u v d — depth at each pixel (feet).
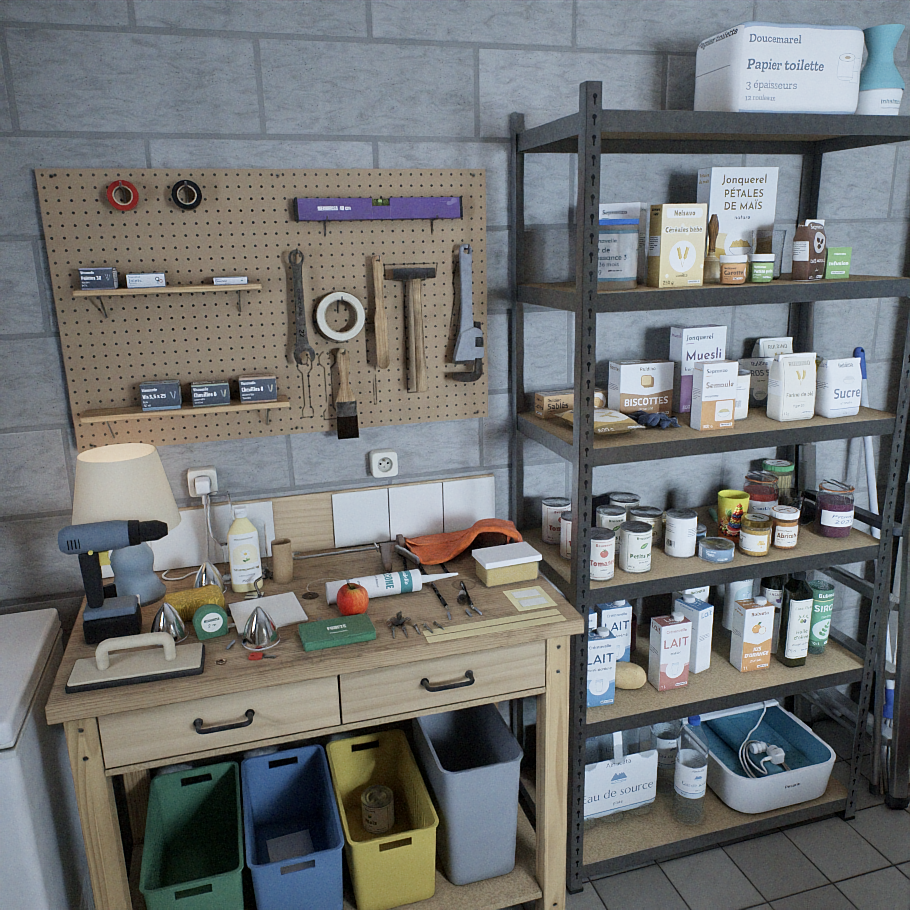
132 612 5.272
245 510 5.870
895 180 7.543
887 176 7.506
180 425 6.137
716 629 7.811
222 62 5.689
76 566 6.273
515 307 6.649
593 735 6.403
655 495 7.654
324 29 5.823
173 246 5.807
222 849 6.625
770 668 7.094
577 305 5.504
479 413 6.820
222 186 5.800
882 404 8.168
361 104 6.024
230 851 6.601
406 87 6.085
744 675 6.993
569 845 6.651
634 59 6.537
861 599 8.765
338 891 5.818
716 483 7.824
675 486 7.694
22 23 5.299
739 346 7.507
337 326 6.291
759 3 6.718
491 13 6.124
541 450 7.186
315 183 5.978
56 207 5.533
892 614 8.224
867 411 6.703
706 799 7.462
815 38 5.691
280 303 6.122
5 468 5.948
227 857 6.537
